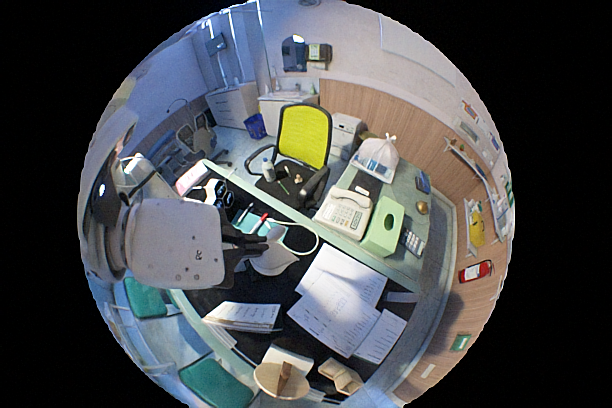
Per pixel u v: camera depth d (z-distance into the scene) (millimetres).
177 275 86
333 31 526
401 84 737
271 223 568
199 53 1117
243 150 2085
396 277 423
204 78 1919
